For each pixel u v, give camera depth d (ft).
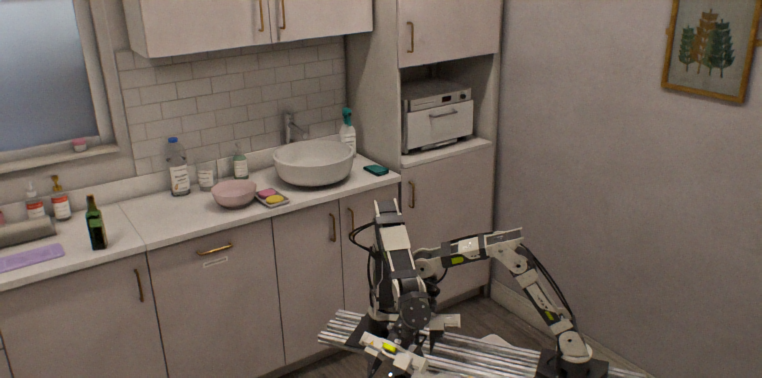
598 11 8.219
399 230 5.421
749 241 7.223
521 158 10.039
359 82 9.821
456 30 9.176
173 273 7.859
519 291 10.812
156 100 8.562
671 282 8.221
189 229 7.805
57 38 7.945
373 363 4.917
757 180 6.989
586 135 8.844
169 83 8.590
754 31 6.607
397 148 9.327
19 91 7.889
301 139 9.995
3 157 7.937
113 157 8.507
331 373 9.619
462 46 9.328
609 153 8.583
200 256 7.994
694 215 7.728
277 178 9.336
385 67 9.110
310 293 9.146
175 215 8.203
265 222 8.371
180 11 7.528
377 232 5.348
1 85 7.762
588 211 9.125
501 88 10.061
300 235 8.744
